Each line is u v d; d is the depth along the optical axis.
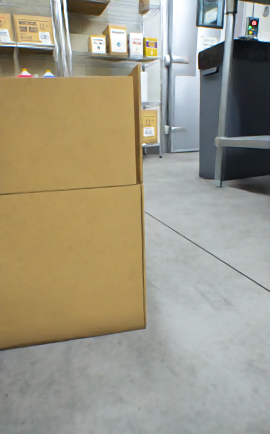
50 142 0.324
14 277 0.376
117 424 0.307
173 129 3.211
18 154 0.322
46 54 2.469
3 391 0.352
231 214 1.006
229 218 0.964
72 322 0.418
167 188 1.468
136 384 0.355
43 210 0.351
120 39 2.447
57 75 2.684
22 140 0.318
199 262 0.664
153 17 2.847
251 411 0.316
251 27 3.258
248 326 0.448
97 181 0.350
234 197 1.236
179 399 0.333
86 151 0.334
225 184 1.510
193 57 3.039
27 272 0.377
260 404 0.323
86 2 2.287
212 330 0.443
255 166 1.660
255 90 1.470
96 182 0.350
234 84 1.406
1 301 0.385
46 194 0.344
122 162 0.347
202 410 0.319
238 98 1.445
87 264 0.388
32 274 0.379
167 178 1.749
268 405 0.322
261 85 1.474
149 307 0.505
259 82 1.462
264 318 0.465
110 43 2.425
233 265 0.643
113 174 0.350
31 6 2.400
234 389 0.343
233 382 0.352
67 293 0.399
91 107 0.318
